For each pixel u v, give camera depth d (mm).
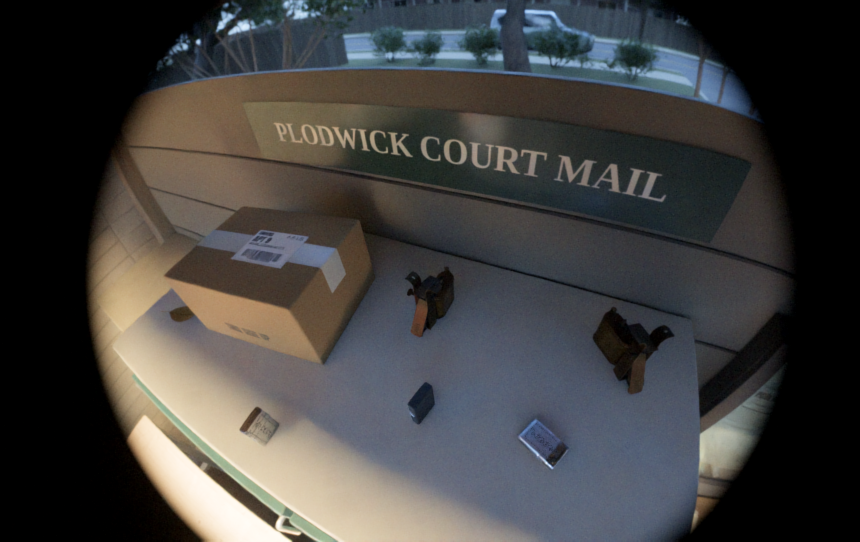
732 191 353
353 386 451
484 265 624
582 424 396
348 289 514
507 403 424
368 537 316
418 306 489
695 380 424
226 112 655
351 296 528
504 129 437
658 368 444
